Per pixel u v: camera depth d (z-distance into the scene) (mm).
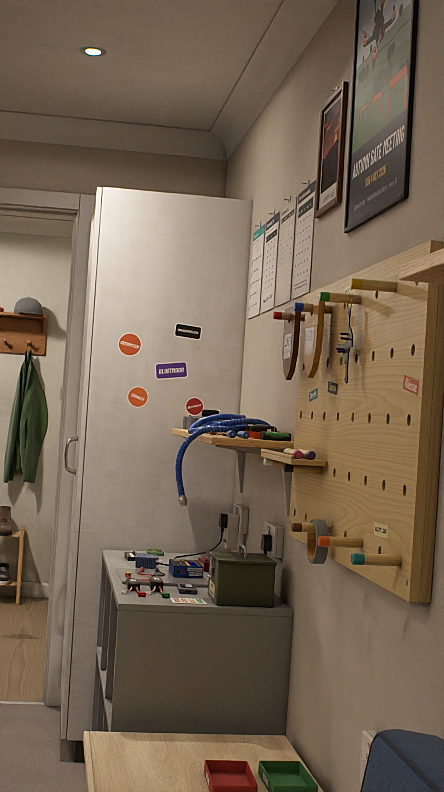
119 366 3781
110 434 3773
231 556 2864
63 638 4437
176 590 2980
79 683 3746
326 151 2748
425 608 1824
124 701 2724
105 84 3919
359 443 2152
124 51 3538
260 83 3687
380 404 2028
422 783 1437
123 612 2727
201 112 4212
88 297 3927
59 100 4163
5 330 6891
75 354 4459
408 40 2111
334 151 2663
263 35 3303
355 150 2464
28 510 6915
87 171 4490
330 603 2438
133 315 3791
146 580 3064
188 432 3115
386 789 1544
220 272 3838
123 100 4111
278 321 3251
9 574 6670
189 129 4462
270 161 3562
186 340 3817
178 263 3816
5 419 6902
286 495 2915
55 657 4431
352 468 2190
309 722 2550
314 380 2570
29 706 4409
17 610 6429
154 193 3807
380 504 1986
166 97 4037
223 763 2378
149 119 4362
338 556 2249
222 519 3534
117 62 3657
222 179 4573
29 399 6796
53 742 3957
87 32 3375
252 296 3714
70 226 6946
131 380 3787
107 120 4413
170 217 3814
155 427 3797
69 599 3757
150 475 3792
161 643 2740
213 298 3833
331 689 2377
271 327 3355
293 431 2943
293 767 2405
